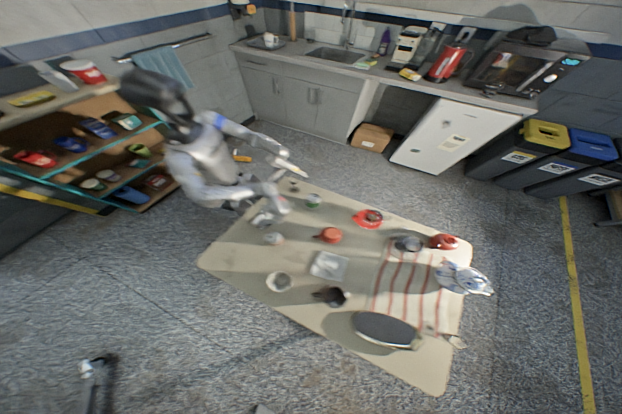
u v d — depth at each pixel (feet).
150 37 3.763
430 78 4.071
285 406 3.140
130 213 5.163
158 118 4.057
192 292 4.085
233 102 6.399
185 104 1.588
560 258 4.758
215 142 1.967
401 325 1.926
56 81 2.743
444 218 5.348
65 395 3.144
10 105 2.682
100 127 3.511
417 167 6.192
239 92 6.360
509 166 5.320
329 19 4.886
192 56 4.572
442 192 5.897
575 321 3.967
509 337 3.775
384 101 6.243
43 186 3.749
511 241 4.992
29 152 3.056
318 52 5.310
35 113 2.629
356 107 5.306
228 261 2.280
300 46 5.197
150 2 3.491
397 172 6.346
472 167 6.113
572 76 3.993
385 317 1.963
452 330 1.939
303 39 5.548
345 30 4.950
